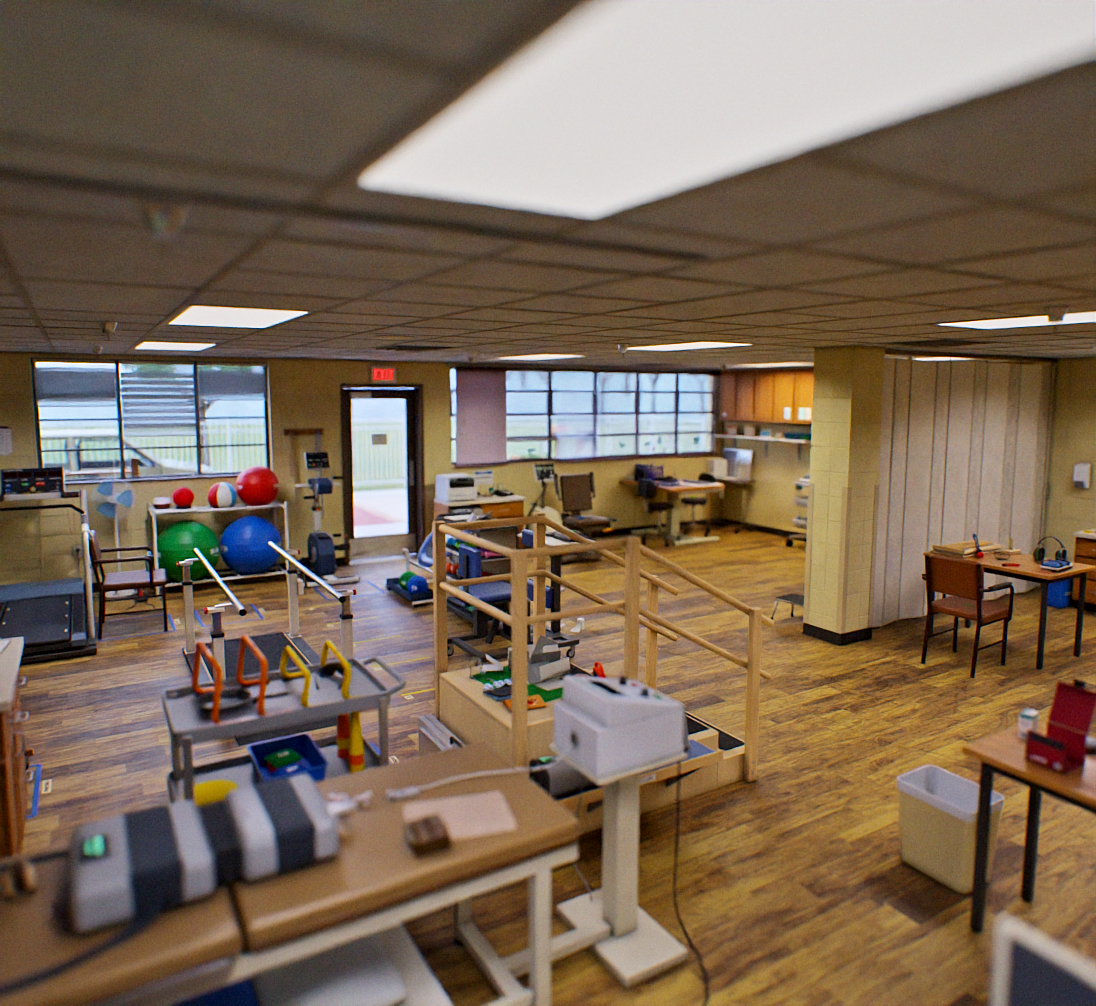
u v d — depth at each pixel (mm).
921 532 7325
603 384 11414
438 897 2264
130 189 1529
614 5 813
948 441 7478
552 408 11065
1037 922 3151
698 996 2757
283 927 2007
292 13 834
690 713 4846
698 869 3501
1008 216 1768
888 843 3706
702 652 6470
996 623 7299
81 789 4175
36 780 4268
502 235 1953
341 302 3503
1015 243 2081
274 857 2149
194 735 2799
